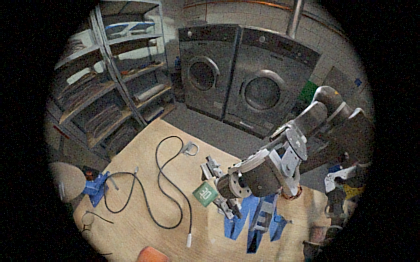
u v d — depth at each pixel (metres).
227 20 1.015
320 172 0.995
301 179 0.975
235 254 0.125
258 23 0.860
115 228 0.120
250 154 1.295
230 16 0.942
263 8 0.638
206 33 0.750
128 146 0.339
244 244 0.146
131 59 0.932
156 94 1.300
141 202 0.208
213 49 0.871
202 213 0.215
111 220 0.132
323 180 0.880
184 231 0.172
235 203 0.160
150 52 1.117
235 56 0.900
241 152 1.315
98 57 0.507
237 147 1.371
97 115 0.611
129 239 0.113
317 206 0.176
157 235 0.149
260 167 0.095
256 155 0.109
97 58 0.503
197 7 0.952
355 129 0.078
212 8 0.911
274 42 0.543
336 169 0.792
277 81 0.754
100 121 0.657
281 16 0.607
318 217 0.142
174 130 0.425
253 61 0.779
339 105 0.124
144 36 0.639
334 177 0.165
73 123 0.465
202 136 1.473
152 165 0.302
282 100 0.851
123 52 0.767
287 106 0.892
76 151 0.863
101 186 0.188
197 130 1.550
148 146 0.354
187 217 0.203
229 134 1.535
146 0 0.346
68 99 0.281
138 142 0.361
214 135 1.502
